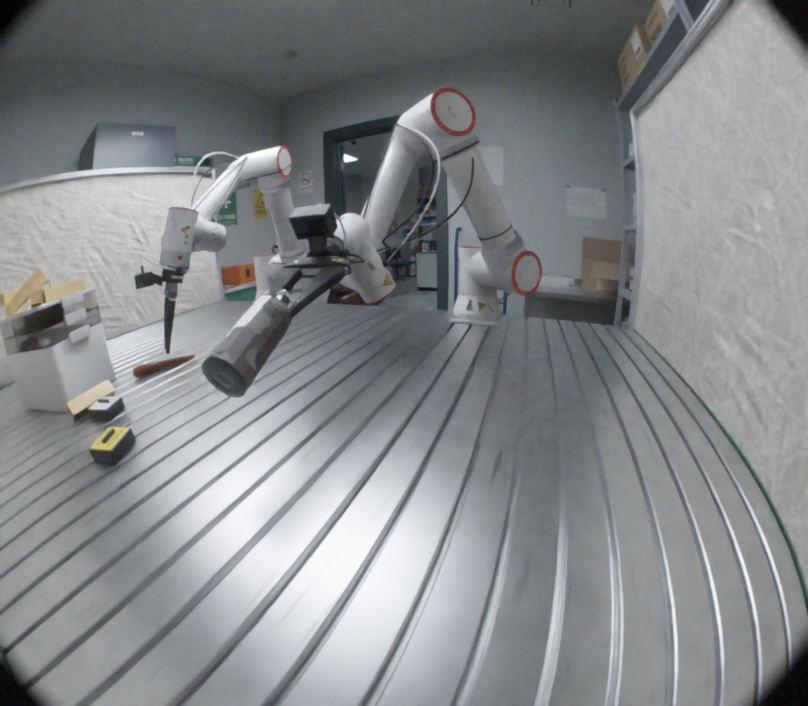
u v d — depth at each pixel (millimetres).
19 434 285
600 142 1569
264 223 2549
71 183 616
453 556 226
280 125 2416
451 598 187
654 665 80
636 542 196
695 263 432
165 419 430
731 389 300
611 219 1737
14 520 127
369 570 226
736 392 285
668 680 63
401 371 600
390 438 399
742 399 266
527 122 1724
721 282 340
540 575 194
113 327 945
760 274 226
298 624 162
